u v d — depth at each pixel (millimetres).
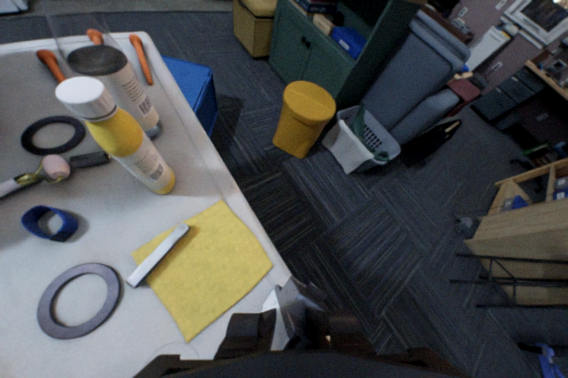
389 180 1480
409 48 1028
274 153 1276
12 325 171
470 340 1067
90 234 226
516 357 1100
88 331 184
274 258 277
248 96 1457
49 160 225
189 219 265
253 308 241
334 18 1192
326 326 105
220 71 1499
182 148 314
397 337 962
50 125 268
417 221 1370
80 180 248
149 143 204
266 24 1452
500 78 2623
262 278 260
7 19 1152
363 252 1130
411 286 1118
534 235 1043
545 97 2350
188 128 335
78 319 189
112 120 153
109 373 179
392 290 1073
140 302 211
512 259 1030
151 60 384
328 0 1136
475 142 2245
